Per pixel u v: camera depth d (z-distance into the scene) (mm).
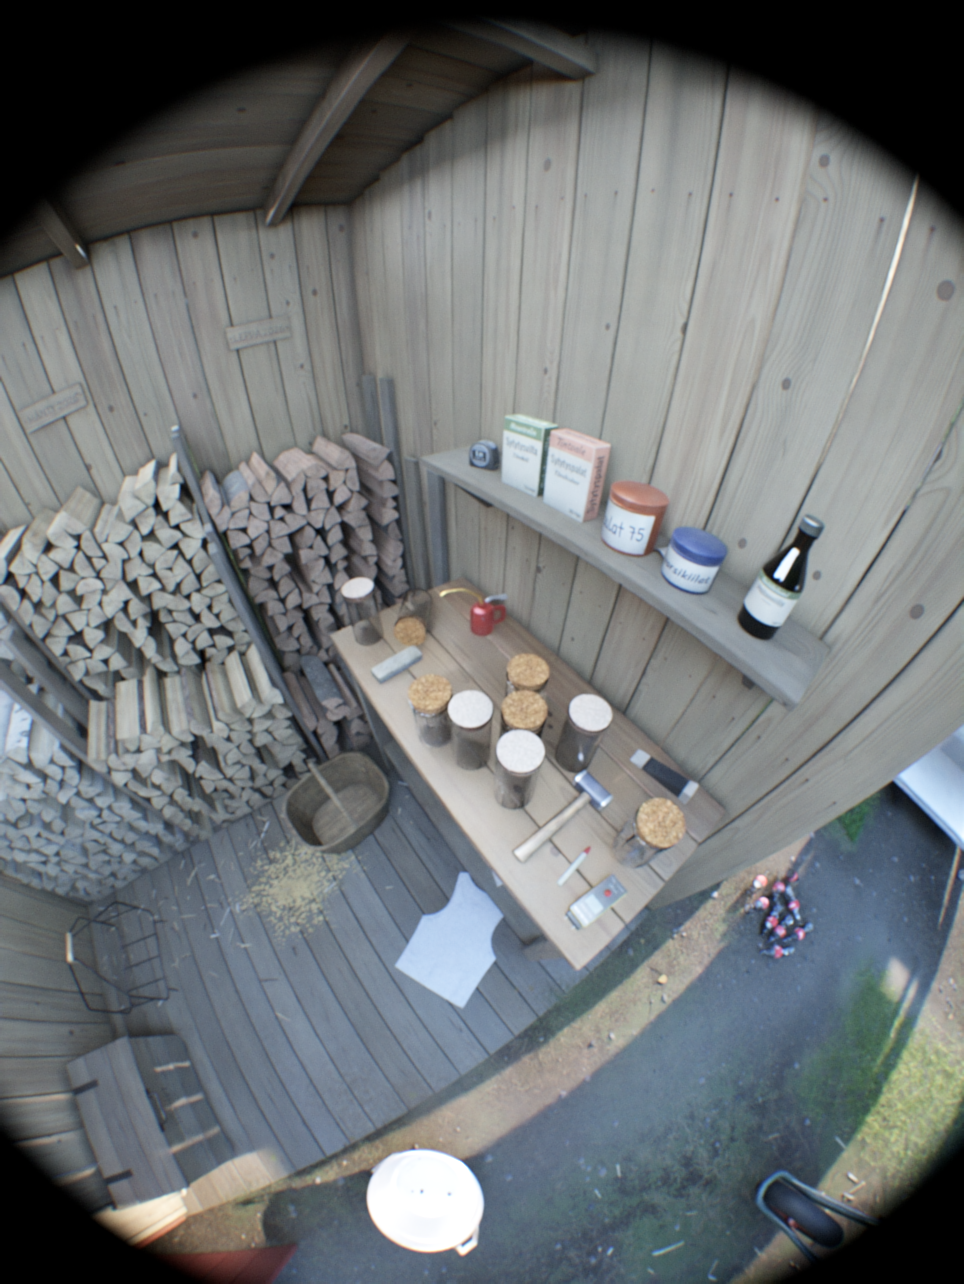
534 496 778
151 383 851
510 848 813
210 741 1230
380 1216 612
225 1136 762
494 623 1253
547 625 1163
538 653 1191
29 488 749
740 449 495
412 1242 553
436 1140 872
